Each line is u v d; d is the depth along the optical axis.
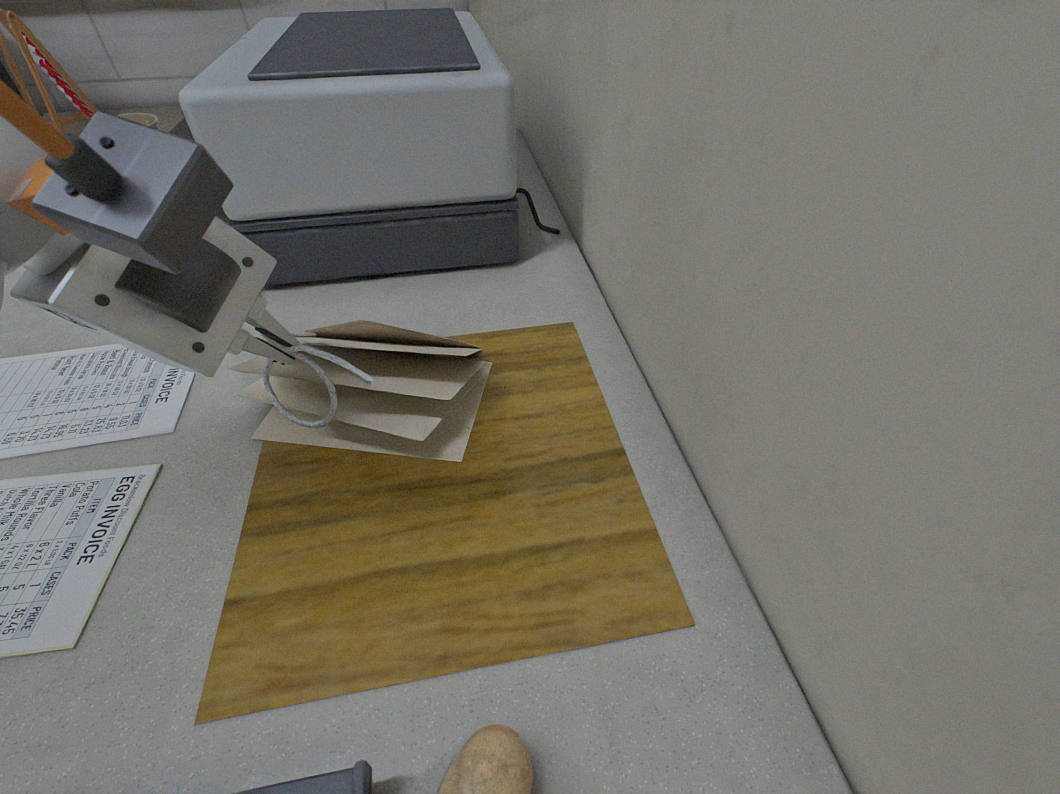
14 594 0.338
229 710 0.289
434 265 0.608
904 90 0.187
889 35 0.190
